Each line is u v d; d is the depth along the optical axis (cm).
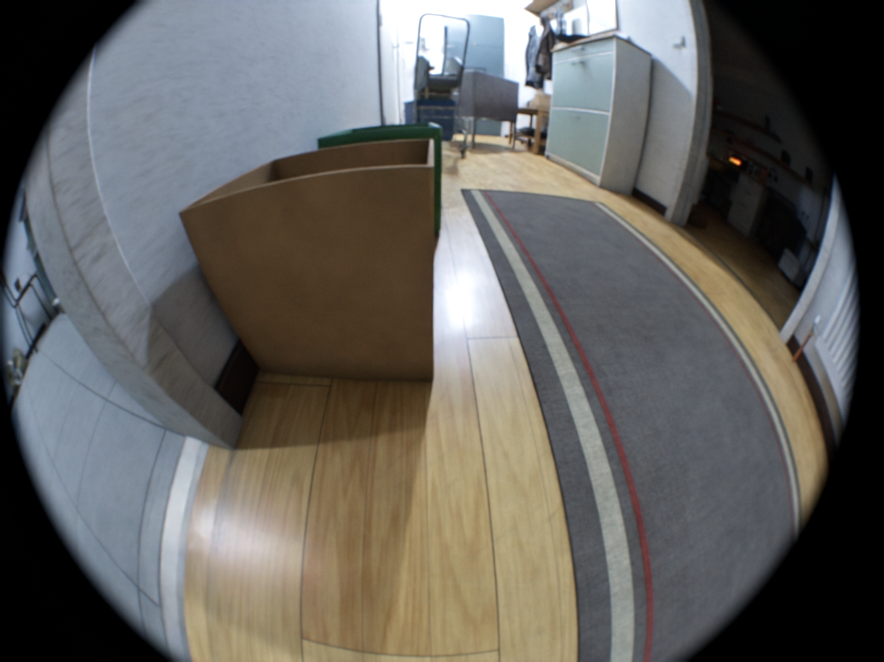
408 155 34.2
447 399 32.5
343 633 11.3
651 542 14.8
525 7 131.5
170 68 8.8
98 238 8.0
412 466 26.1
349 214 19.3
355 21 59.6
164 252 17.8
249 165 30.9
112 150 7.2
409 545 19.6
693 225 100.9
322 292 24.5
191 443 24.3
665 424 25.7
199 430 21.7
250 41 18.9
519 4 163.2
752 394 24.0
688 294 48.3
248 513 19.9
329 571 16.7
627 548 15.4
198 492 19.9
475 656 9.5
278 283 23.7
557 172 143.1
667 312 43.1
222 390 26.0
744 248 98.4
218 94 18.8
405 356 30.8
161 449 22.5
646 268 56.3
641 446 24.3
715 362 31.9
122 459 18.2
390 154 34.1
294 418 29.9
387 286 24.1
